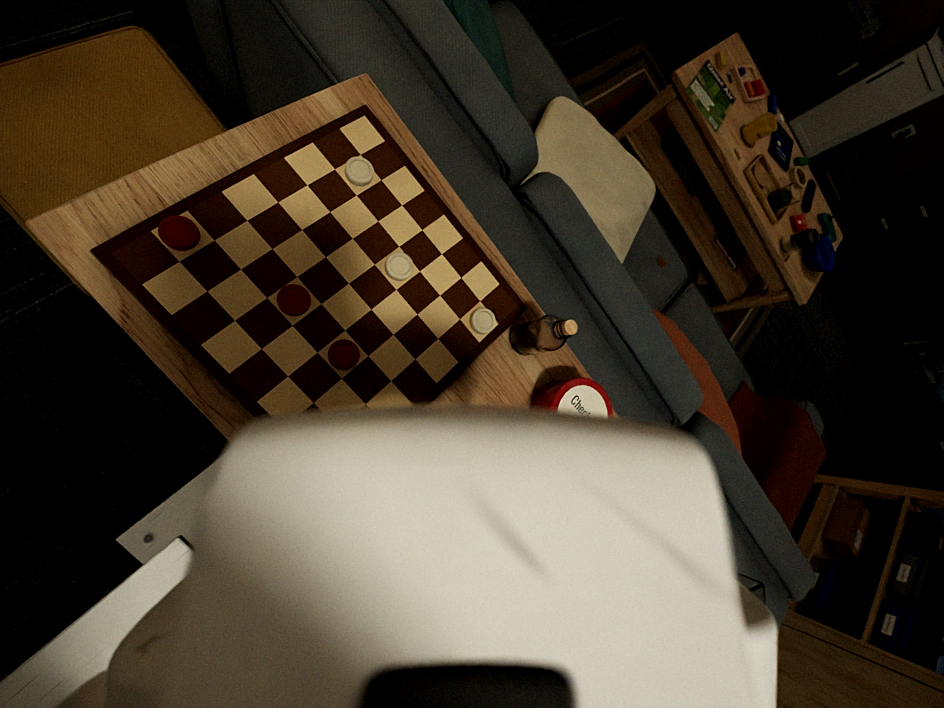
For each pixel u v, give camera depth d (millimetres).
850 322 2753
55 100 660
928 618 1600
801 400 1348
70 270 301
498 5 1123
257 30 594
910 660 1491
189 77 1113
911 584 1623
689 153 1739
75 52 682
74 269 302
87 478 923
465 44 579
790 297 1668
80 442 925
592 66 1865
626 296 668
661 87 2080
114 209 318
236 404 343
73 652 336
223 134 361
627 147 1901
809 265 1628
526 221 648
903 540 1772
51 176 649
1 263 893
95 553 913
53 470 896
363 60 554
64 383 923
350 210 395
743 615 106
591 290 662
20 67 648
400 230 416
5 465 860
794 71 2286
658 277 1263
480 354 454
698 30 2320
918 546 1716
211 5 657
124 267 308
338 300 381
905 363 2981
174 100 750
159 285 317
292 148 376
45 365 911
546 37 1755
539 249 652
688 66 1442
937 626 1710
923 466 3085
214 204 341
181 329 321
